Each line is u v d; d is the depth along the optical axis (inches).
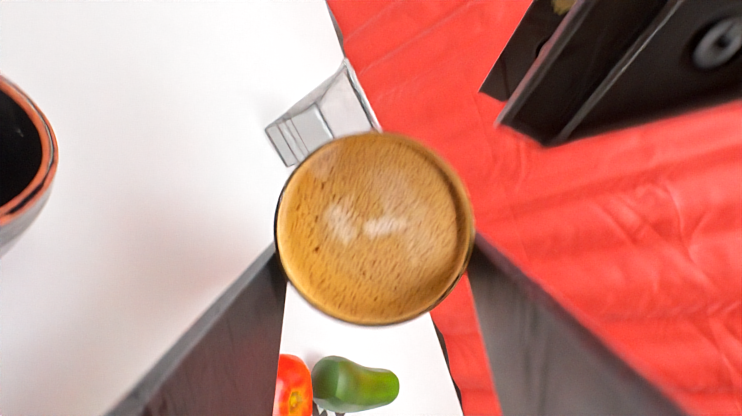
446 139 20.42
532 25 3.68
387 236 3.19
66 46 7.32
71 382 5.77
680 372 15.75
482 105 19.21
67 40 7.38
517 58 3.90
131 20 8.98
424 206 3.28
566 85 1.99
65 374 5.73
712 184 14.30
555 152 17.28
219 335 2.11
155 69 9.21
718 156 13.92
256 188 11.37
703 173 14.48
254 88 12.88
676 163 14.59
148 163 8.25
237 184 10.66
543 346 1.98
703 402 15.76
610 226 16.38
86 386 5.94
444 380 20.90
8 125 4.46
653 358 16.44
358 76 22.57
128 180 7.70
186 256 8.42
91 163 7.11
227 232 9.76
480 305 3.23
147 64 9.03
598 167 16.29
